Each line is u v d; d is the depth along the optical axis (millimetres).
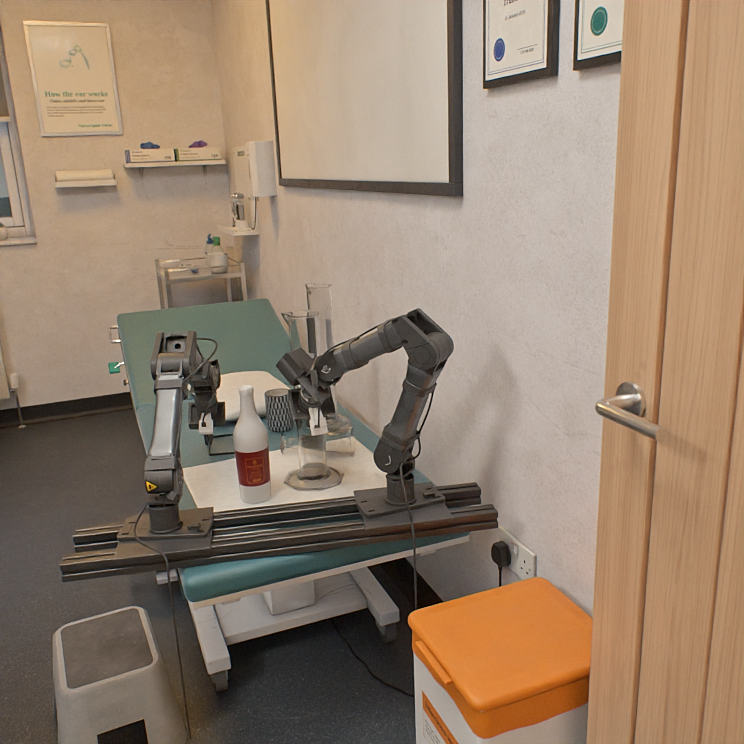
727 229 817
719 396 861
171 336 1691
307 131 2616
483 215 1597
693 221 861
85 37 3699
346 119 2241
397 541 1596
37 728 1823
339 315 2622
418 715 1432
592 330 1304
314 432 1653
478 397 1736
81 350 4070
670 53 849
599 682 1159
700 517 917
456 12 1553
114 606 2321
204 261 4201
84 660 1725
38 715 1867
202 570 1467
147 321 2987
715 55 800
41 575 2517
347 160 2282
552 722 1230
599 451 1334
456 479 1911
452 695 1252
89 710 1634
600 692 1161
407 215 1964
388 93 1930
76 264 3952
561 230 1347
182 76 3919
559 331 1397
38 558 2630
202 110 3998
